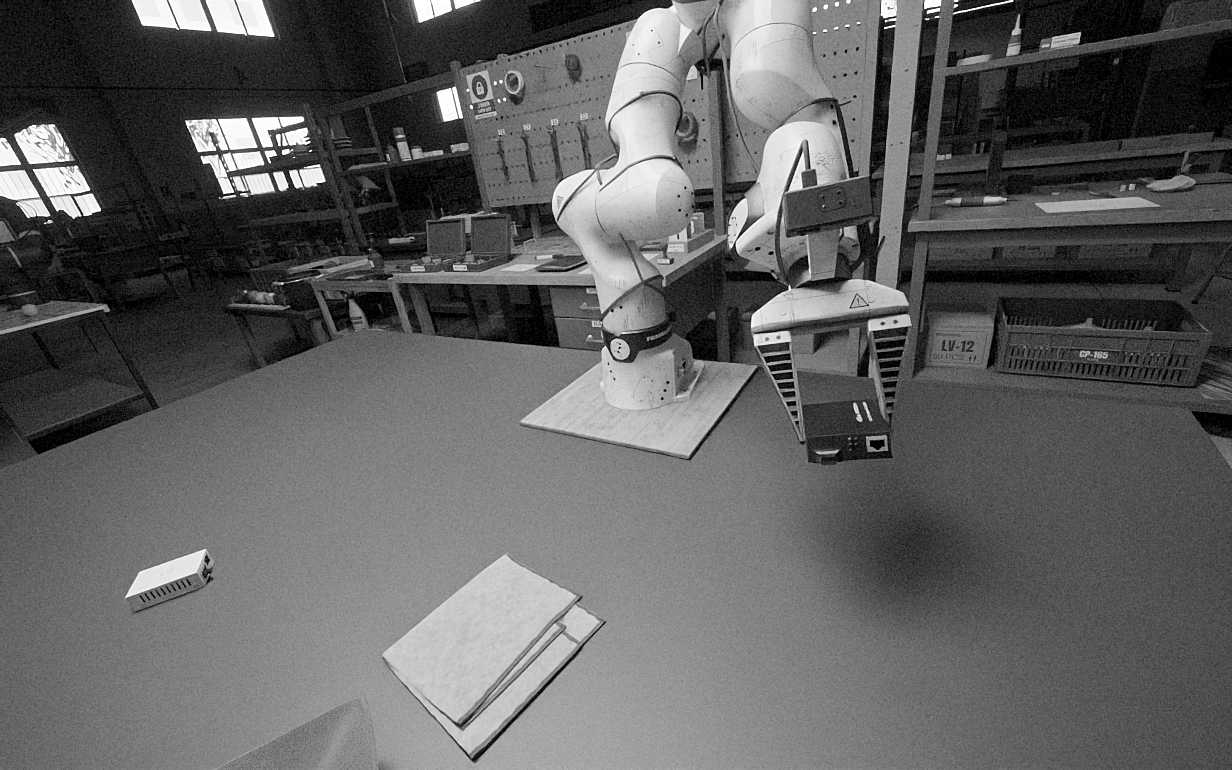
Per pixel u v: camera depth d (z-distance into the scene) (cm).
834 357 255.7
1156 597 45.6
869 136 193.1
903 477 64.8
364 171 339.0
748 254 54.4
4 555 75.6
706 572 55.1
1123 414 70.7
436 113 1734.8
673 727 41.0
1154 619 43.8
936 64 174.9
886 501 61.3
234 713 47.3
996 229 189.4
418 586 58.8
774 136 59.5
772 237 51.7
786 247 53.7
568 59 220.4
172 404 125.2
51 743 47.0
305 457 91.0
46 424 302.0
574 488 72.0
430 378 118.1
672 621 50.0
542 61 232.3
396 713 45.2
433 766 40.7
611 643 48.7
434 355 132.6
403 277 241.1
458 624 52.1
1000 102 1010.4
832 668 43.7
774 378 53.2
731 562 55.9
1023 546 52.6
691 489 68.3
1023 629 44.6
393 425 98.1
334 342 156.2
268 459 92.2
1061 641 43.2
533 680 45.9
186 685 50.8
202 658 53.5
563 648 48.4
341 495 78.3
